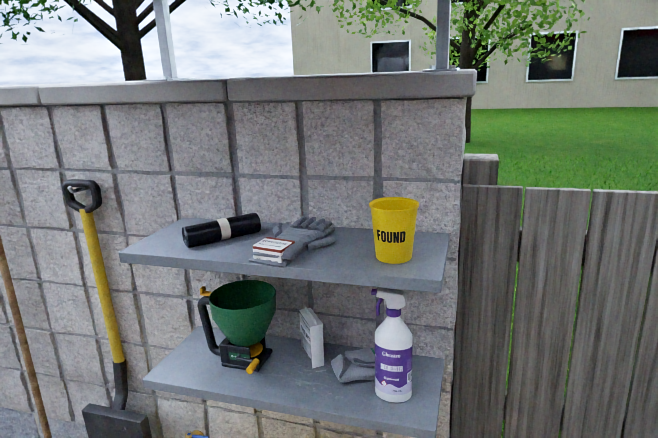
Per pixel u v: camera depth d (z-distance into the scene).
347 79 1.114
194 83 1.230
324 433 1.491
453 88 1.053
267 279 1.376
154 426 1.711
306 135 1.210
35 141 1.469
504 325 1.298
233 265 1.057
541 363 1.302
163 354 1.594
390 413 1.094
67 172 1.479
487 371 1.355
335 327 1.356
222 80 1.209
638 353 1.219
